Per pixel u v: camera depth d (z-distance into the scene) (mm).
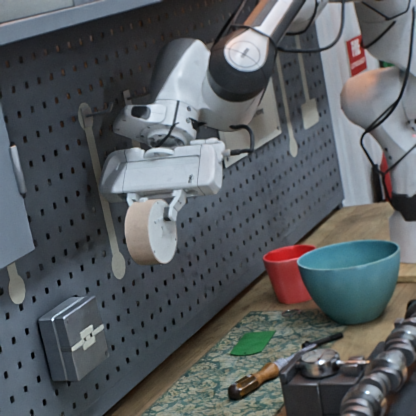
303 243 2701
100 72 1915
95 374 1842
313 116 2795
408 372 1741
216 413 1800
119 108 1964
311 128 2778
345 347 1956
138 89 2027
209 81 1775
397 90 2205
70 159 1817
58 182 1782
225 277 2296
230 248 2325
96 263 1866
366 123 2261
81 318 1716
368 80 2238
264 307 2283
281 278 2242
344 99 2267
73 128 1830
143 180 1790
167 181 1765
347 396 1495
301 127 2724
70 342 1686
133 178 1801
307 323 2124
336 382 1635
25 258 1691
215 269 2257
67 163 1808
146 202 1746
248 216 2414
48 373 1725
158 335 2035
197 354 2099
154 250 1729
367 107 2240
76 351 1698
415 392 1662
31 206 1713
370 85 2232
